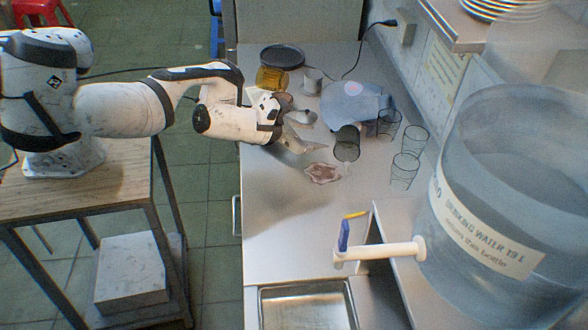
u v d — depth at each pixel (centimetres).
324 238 98.6
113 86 73.9
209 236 201.6
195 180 228.9
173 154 243.6
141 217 208.4
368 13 175.3
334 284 92.1
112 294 150.8
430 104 120.6
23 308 171.6
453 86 106.2
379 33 162.5
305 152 102.1
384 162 119.2
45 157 110.7
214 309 174.3
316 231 100.0
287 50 162.4
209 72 90.9
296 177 113.3
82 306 173.2
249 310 84.6
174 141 252.2
